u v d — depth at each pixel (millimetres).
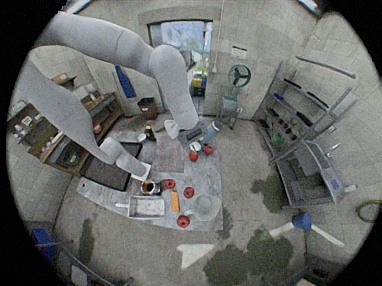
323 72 478
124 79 1373
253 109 2080
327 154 589
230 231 832
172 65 115
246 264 516
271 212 939
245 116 2311
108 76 1260
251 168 1435
